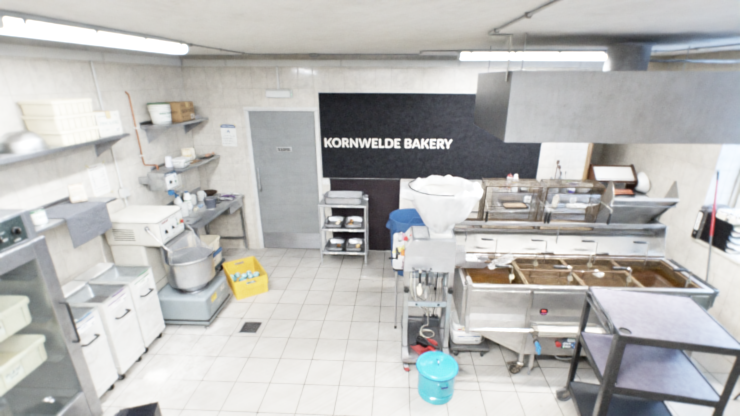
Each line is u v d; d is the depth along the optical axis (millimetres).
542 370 3364
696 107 2438
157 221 3541
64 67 3191
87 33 2089
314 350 3600
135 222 3526
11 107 2760
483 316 3122
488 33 2445
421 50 3930
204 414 2909
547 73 2405
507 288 3014
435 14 1734
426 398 3010
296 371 3339
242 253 5583
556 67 4703
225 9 1631
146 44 2580
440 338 3599
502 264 2989
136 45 2497
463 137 5028
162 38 2764
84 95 3399
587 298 2644
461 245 3325
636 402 2795
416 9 1611
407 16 1793
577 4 1489
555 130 2525
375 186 5329
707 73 2366
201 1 1462
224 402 3020
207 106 5050
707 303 2985
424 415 2908
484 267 3259
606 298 2565
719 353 2107
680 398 2246
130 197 4010
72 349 2457
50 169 3079
